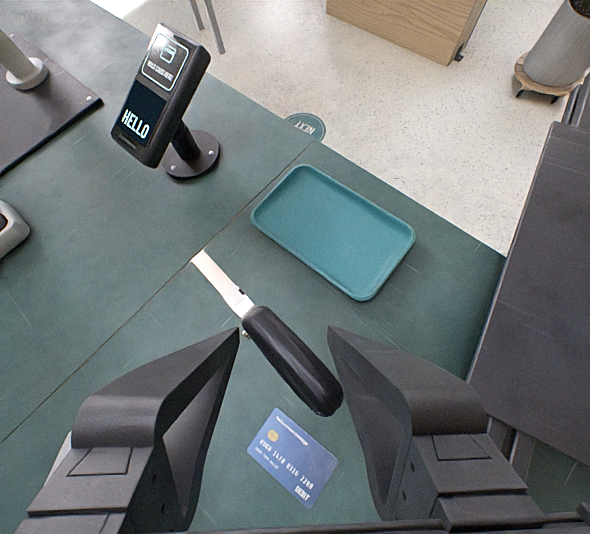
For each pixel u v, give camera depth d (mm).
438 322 322
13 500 294
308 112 1651
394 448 93
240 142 438
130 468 59
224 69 1839
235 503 278
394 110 1604
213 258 372
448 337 315
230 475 286
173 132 345
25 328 359
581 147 333
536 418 243
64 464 59
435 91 1629
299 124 1624
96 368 334
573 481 263
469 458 61
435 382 73
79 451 62
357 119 1603
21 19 606
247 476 285
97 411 64
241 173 417
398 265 349
